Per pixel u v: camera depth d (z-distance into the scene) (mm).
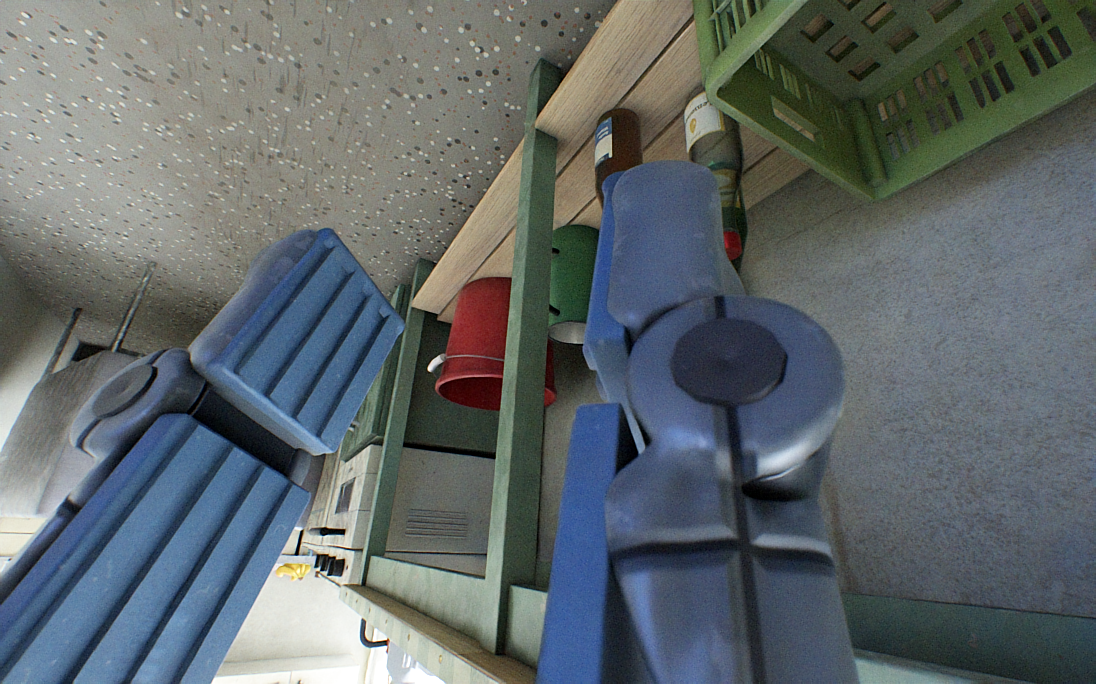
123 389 56
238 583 56
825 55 569
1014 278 513
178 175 1052
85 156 1010
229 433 60
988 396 509
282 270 66
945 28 535
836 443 636
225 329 59
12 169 1056
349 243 1271
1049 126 518
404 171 1013
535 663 395
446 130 907
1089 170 481
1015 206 527
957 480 515
